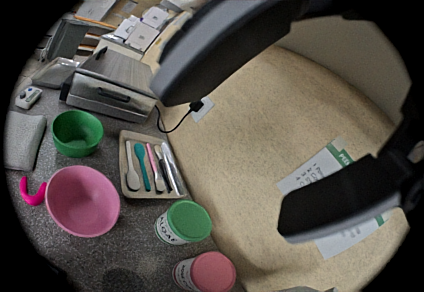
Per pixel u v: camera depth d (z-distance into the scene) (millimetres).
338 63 177
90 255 121
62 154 196
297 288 112
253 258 259
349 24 74
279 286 195
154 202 298
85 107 296
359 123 185
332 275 137
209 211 364
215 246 303
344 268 129
